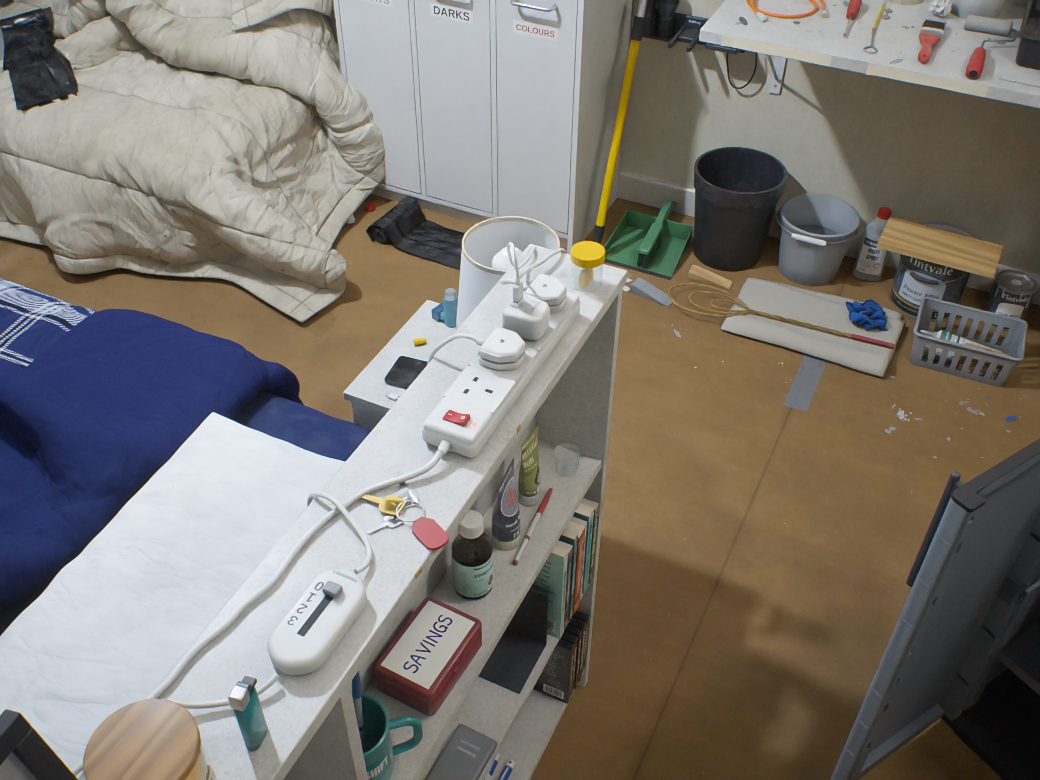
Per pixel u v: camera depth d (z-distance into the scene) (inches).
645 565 87.82
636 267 119.83
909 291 111.86
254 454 61.50
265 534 55.78
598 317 51.23
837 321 111.43
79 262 114.45
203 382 68.60
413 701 49.29
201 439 63.06
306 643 35.70
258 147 113.50
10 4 127.86
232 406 68.20
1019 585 64.97
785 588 86.12
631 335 110.70
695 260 121.06
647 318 112.89
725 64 114.66
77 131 110.10
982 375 105.25
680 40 111.63
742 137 119.13
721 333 111.04
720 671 80.21
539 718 73.89
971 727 75.96
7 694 48.97
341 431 69.28
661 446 98.35
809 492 94.11
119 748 29.65
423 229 125.22
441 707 49.98
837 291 116.74
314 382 104.81
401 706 50.00
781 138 117.09
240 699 31.60
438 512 41.29
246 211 108.53
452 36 110.39
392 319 112.49
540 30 105.30
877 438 99.33
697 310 114.00
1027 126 104.57
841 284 117.73
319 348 108.79
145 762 29.34
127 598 52.92
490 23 107.39
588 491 64.63
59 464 61.15
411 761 47.91
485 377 45.43
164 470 61.08
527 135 113.91
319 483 59.20
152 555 54.82
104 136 109.48
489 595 54.89
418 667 49.31
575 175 114.35
